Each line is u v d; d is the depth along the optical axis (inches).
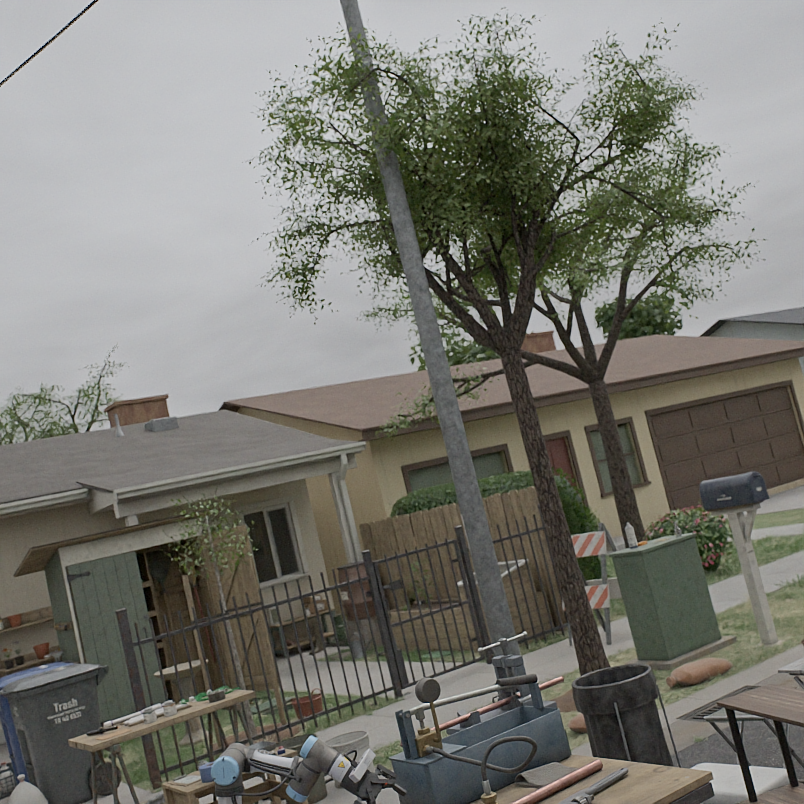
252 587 354.27
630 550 314.41
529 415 295.22
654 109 277.01
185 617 468.14
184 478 477.57
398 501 524.21
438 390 257.72
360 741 256.31
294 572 569.06
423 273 261.62
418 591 460.81
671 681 276.31
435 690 110.38
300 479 524.35
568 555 291.30
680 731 236.85
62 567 414.30
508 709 143.43
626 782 103.65
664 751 170.91
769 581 413.01
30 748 305.44
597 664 288.33
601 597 363.43
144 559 442.71
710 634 316.06
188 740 362.31
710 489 309.33
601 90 293.42
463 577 379.34
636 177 319.71
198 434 614.26
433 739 110.83
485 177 271.93
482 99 262.46
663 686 281.94
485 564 252.65
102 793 309.66
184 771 316.36
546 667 346.10
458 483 255.56
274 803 234.85
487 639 378.59
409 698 349.26
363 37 268.02
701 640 313.45
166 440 601.27
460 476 255.23
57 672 312.61
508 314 310.11
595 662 288.46
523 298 296.53
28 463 558.23
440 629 434.60
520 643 386.84
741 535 304.03
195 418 668.57
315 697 366.08
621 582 316.83
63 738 307.74
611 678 181.70
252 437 596.66
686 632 310.79
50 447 598.80
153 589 463.04
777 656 283.59
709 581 438.78
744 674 272.66
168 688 440.12
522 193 290.73
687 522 464.96
